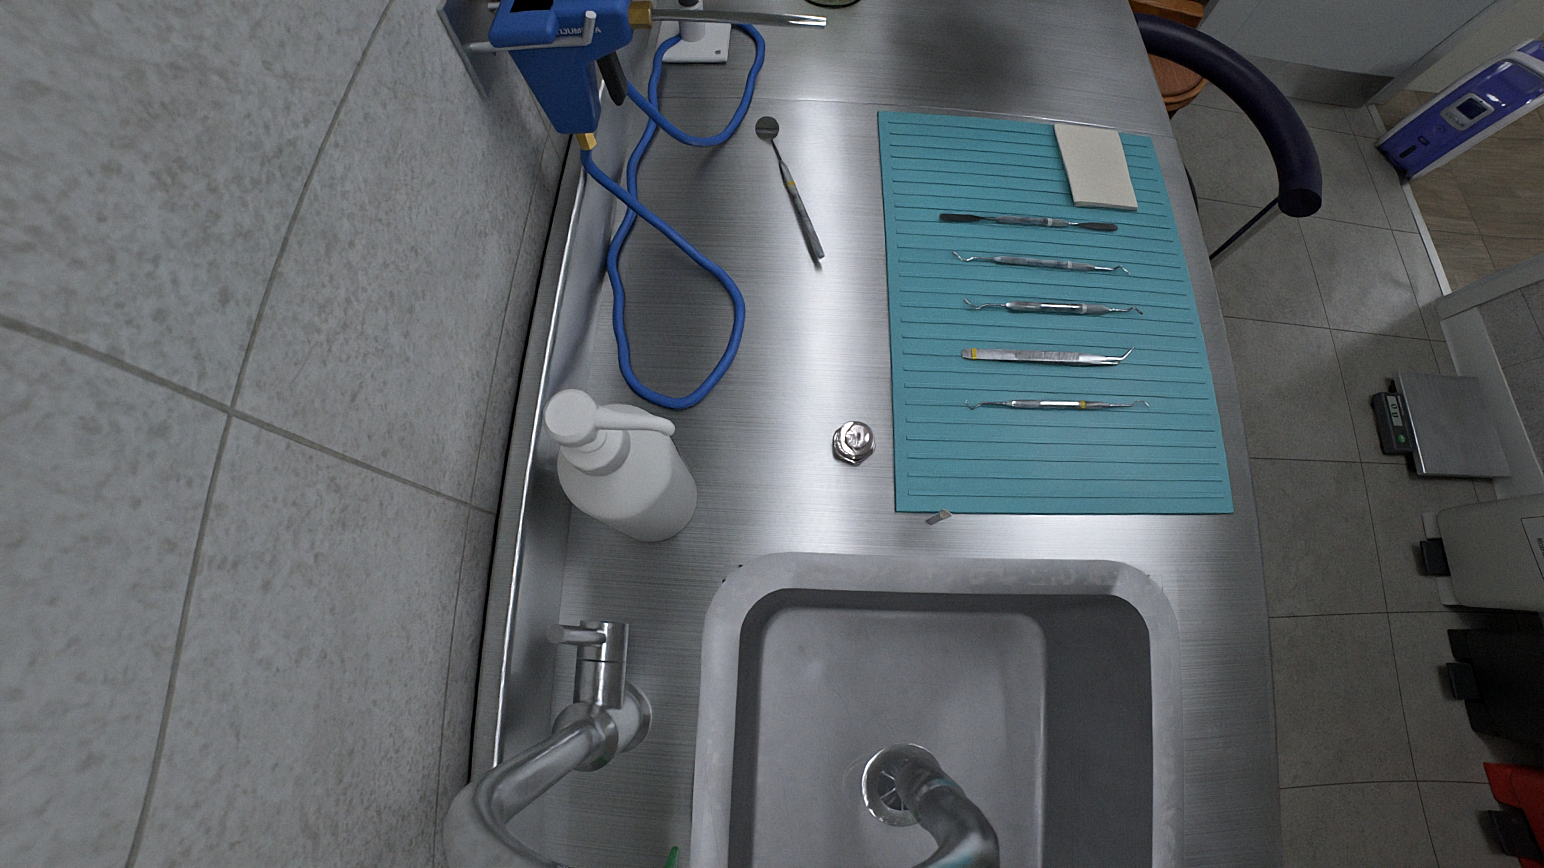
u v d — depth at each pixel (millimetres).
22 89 117
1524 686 1097
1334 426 1421
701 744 426
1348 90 1696
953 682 598
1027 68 615
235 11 167
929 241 543
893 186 561
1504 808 1138
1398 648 1247
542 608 419
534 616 404
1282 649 1259
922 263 536
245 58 175
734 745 427
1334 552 1323
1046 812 553
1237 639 441
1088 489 476
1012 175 564
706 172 572
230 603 187
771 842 555
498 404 416
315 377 233
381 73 253
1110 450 485
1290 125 751
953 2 647
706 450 492
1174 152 583
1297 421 1426
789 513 477
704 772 420
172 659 162
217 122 168
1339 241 1596
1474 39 1615
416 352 311
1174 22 805
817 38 626
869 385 507
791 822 561
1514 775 1112
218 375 182
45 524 126
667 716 434
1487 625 1257
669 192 566
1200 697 429
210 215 171
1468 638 1201
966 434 490
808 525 474
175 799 159
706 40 616
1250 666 434
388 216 275
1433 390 1388
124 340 145
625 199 494
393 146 271
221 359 183
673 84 607
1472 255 1588
